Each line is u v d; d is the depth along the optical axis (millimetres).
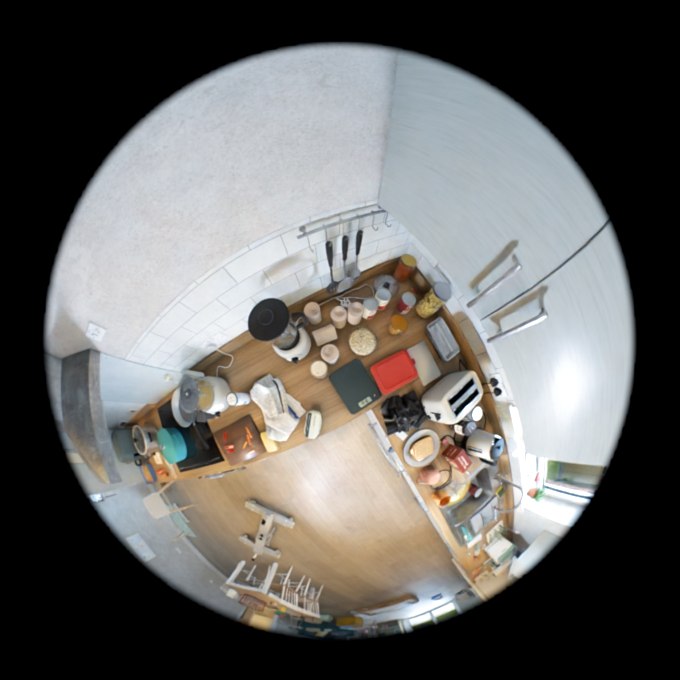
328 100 96
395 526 1180
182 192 152
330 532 1181
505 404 573
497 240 187
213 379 697
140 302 261
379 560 959
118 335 238
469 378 601
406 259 788
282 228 409
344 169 304
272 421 718
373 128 189
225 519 1129
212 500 1214
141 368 423
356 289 923
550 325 140
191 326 507
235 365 819
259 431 731
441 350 751
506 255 185
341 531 1186
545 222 74
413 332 856
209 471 642
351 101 104
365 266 823
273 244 445
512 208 118
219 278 430
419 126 126
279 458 1468
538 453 168
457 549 389
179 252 266
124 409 461
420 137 151
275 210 345
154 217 143
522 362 231
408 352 825
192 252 296
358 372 790
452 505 685
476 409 642
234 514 1184
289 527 1189
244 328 753
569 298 84
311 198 361
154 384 576
